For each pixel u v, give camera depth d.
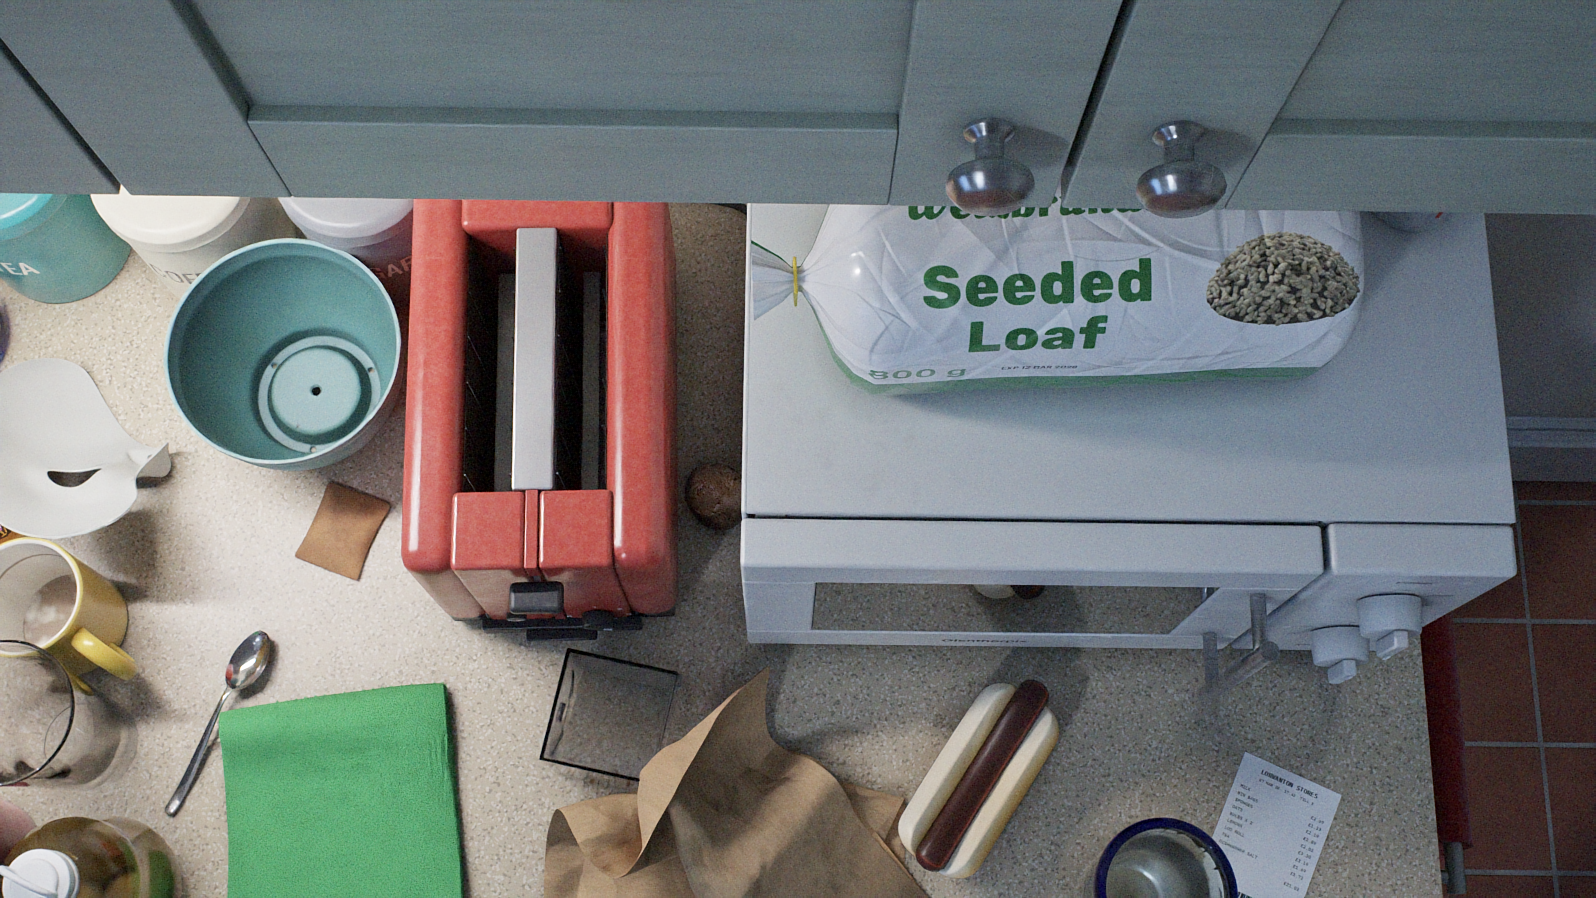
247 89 0.688
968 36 0.628
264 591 1.280
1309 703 1.263
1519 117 0.698
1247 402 1.051
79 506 1.242
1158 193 0.680
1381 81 0.672
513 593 1.115
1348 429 1.046
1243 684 1.266
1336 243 0.945
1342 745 1.255
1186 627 1.182
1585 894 2.118
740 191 0.753
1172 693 1.264
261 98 0.695
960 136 0.702
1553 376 1.934
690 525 1.296
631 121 0.699
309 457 1.198
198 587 1.280
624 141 0.710
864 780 1.246
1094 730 1.257
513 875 1.227
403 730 1.231
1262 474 1.038
